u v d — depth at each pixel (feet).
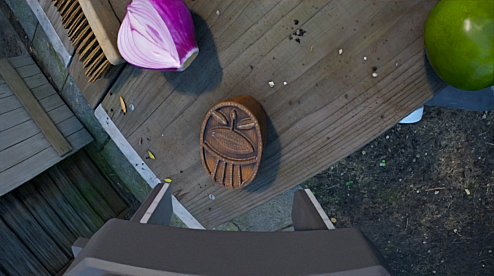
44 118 4.334
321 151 0.815
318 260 0.235
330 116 0.772
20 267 3.097
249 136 0.748
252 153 0.763
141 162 1.071
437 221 3.446
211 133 0.769
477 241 3.322
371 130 0.747
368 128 0.748
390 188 3.529
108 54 0.808
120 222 0.263
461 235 3.379
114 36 0.827
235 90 0.836
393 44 0.654
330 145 0.800
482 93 2.258
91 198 4.783
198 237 0.262
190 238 0.258
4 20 5.124
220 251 0.244
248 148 0.748
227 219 1.029
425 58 0.636
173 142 0.979
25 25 4.904
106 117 1.057
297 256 0.242
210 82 0.853
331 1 0.670
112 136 1.081
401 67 0.666
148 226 0.267
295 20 0.709
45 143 4.086
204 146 0.792
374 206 3.697
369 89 0.713
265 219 4.370
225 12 0.765
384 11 0.634
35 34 4.856
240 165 0.785
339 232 0.280
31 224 3.506
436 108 3.001
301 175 0.863
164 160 1.025
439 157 3.161
